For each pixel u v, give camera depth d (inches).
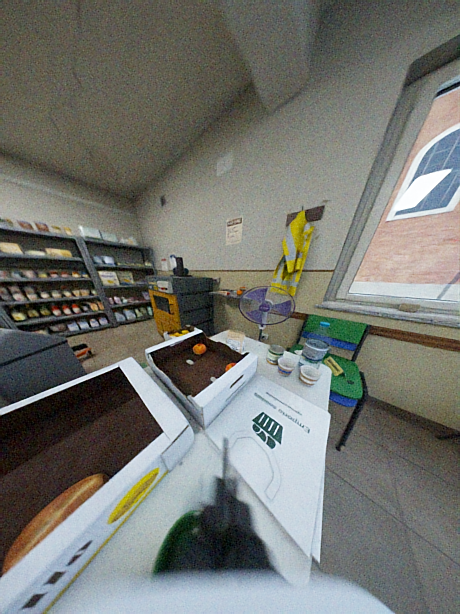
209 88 37.41
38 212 69.04
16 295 62.60
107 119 45.52
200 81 36.08
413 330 32.17
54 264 77.77
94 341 75.70
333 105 29.05
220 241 59.28
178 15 26.90
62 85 37.39
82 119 45.67
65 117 45.18
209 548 2.23
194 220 64.95
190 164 56.32
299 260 39.57
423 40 21.61
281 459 12.24
